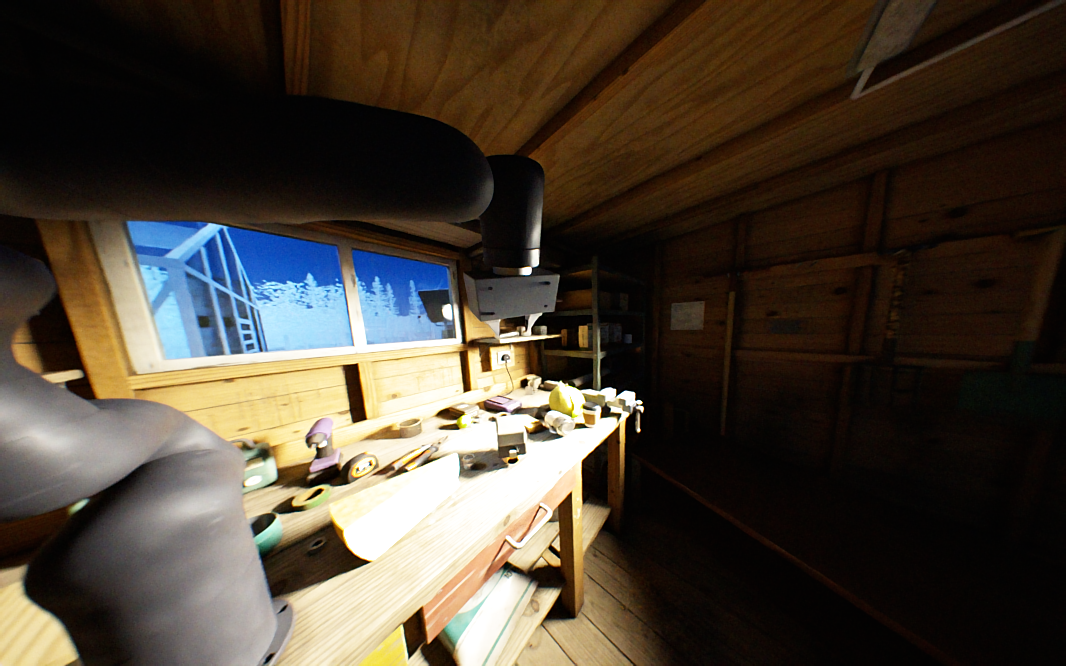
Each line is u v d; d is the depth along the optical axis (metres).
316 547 0.368
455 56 0.483
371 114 0.127
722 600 0.794
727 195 1.097
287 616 0.280
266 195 0.148
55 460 0.160
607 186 0.966
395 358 0.817
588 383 1.503
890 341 1.003
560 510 0.734
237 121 0.121
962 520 1.004
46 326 0.417
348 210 0.153
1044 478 0.877
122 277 0.459
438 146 0.144
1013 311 0.874
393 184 0.147
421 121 0.137
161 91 0.478
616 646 0.690
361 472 0.546
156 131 0.124
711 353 1.474
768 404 1.380
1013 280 0.866
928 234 0.968
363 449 0.679
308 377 0.681
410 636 0.340
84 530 0.167
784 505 0.805
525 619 0.662
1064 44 0.553
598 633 0.719
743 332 1.413
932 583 0.560
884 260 1.012
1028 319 0.811
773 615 0.750
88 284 0.422
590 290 1.217
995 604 0.517
